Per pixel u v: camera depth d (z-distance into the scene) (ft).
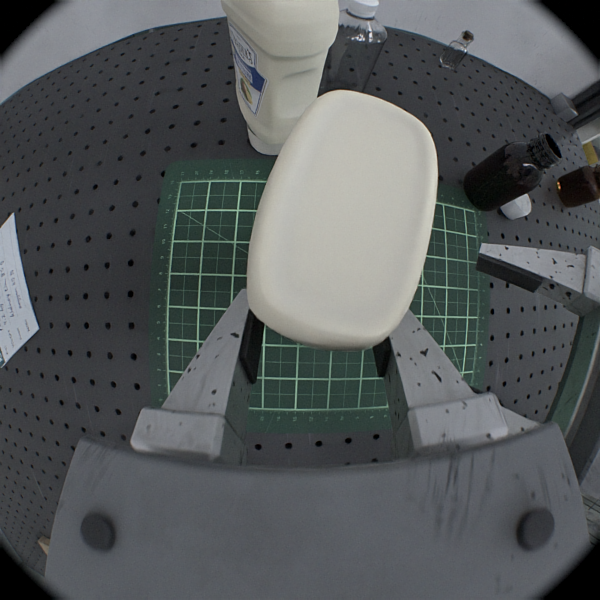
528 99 0.767
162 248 0.628
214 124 0.649
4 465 0.548
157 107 0.635
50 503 0.572
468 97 0.725
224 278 0.640
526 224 0.731
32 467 0.575
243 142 0.656
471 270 0.695
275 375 0.647
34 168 0.591
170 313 0.628
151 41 0.628
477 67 0.740
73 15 0.352
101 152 0.619
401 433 0.187
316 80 0.373
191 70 0.643
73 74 0.597
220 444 0.171
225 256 0.641
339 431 0.658
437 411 0.167
